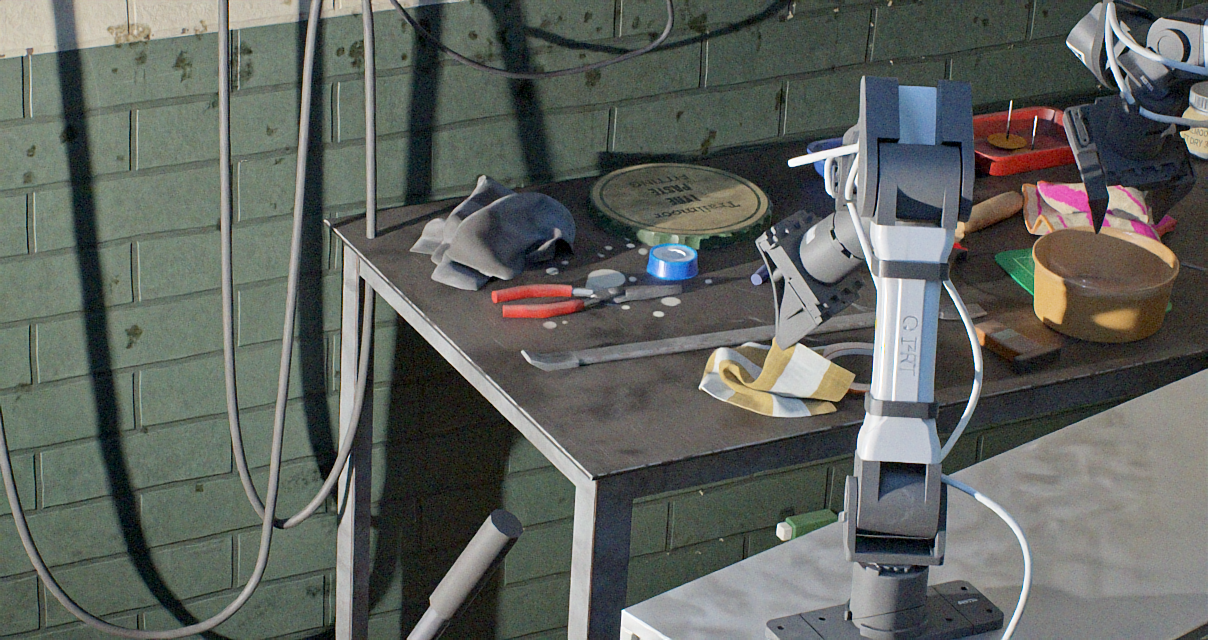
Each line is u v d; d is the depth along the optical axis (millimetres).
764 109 3556
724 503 3773
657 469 2884
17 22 3074
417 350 3465
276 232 3315
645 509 3717
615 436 2898
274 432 3343
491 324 3101
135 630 3358
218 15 3126
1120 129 2970
